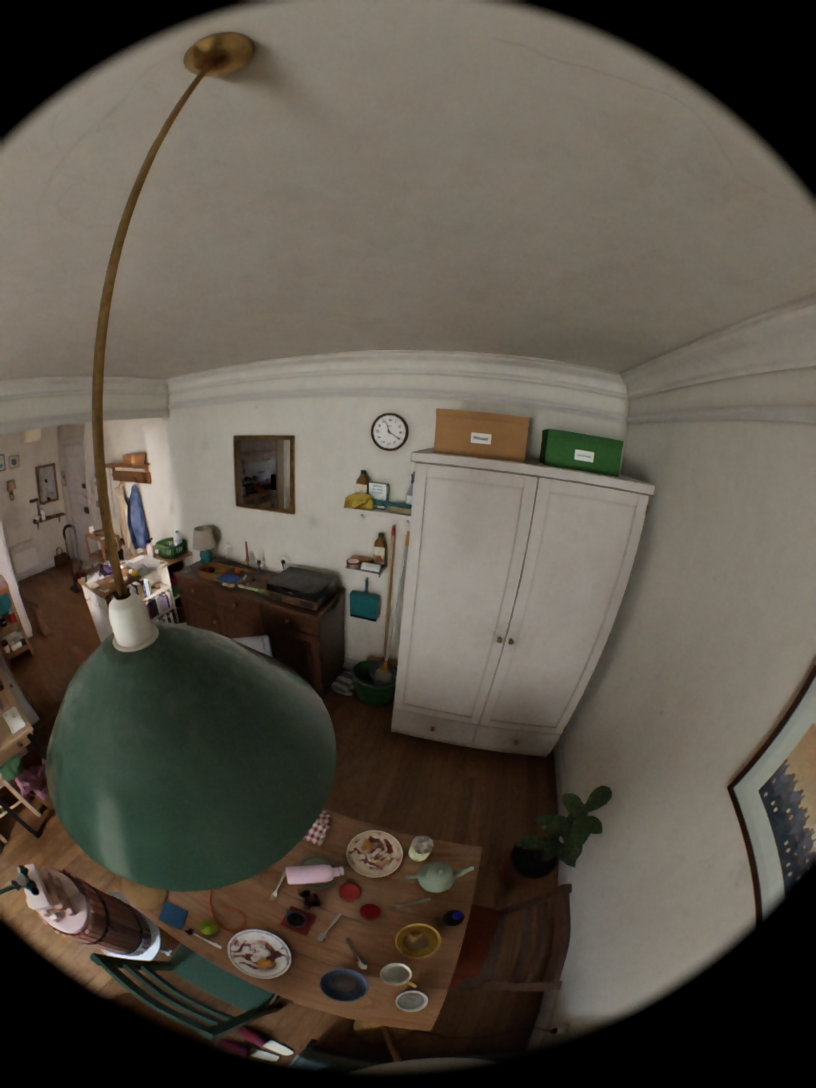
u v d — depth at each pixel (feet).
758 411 1.700
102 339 0.529
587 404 5.622
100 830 0.403
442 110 0.638
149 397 7.996
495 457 5.018
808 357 0.781
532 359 5.380
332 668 8.357
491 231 1.762
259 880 2.051
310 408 7.441
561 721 5.597
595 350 4.064
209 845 0.510
